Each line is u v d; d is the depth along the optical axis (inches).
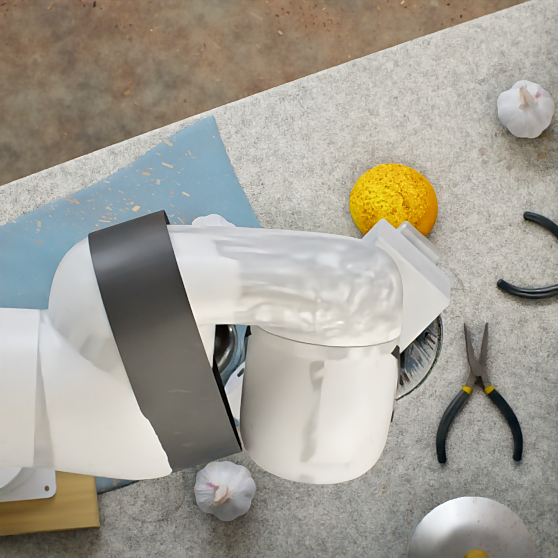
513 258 49.58
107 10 86.26
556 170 50.02
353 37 85.87
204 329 27.32
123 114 85.29
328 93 50.49
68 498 47.78
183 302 26.40
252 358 28.09
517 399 48.87
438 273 32.71
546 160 50.08
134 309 26.38
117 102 85.41
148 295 26.39
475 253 49.62
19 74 85.73
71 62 85.80
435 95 50.45
